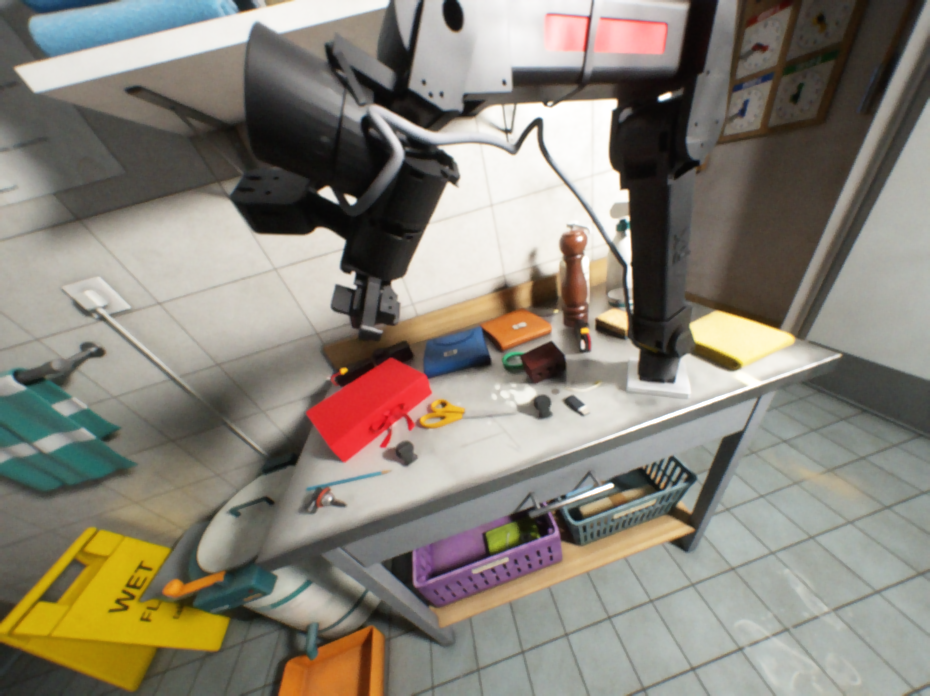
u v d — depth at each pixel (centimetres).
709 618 81.4
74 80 32.2
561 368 56.1
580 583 95.0
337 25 35.3
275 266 69.4
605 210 80.3
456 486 41.8
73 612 81.2
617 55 20.2
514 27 16.7
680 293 37.3
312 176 16.7
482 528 100.8
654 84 23.6
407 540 52.5
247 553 68.6
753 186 159.4
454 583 78.0
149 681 101.2
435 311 83.4
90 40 32.5
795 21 123.8
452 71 15.4
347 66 14.2
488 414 52.0
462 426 51.8
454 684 82.7
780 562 87.6
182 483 97.0
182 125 49.3
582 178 74.5
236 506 76.7
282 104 13.5
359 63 14.7
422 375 59.7
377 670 84.8
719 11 20.7
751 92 145.5
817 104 125.1
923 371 101.5
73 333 67.3
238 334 75.7
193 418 85.4
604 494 100.7
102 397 76.4
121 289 64.9
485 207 73.0
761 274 169.7
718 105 24.5
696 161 28.6
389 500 42.5
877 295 105.8
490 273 82.4
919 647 69.2
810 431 118.4
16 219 55.4
